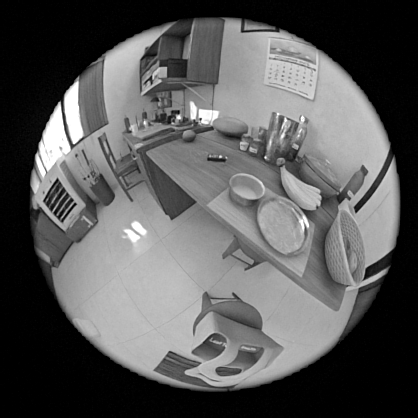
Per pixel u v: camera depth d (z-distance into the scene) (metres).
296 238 0.182
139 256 0.753
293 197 0.236
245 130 0.450
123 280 0.574
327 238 0.158
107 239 0.767
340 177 0.274
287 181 0.249
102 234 0.782
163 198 0.769
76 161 0.472
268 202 0.235
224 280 0.719
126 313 0.373
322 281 0.115
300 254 0.161
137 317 0.389
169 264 0.760
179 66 0.236
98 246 0.683
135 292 0.541
